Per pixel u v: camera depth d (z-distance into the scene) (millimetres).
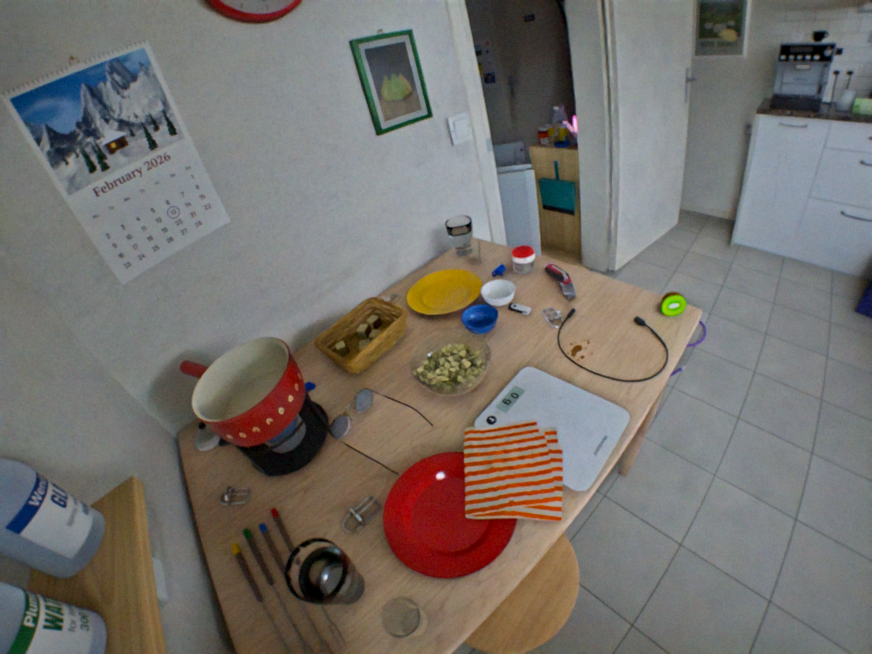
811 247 1572
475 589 391
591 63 1398
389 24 749
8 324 367
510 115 3240
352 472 581
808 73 1209
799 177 1425
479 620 359
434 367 706
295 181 769
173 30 490
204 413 538
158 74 502
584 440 506
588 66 1418
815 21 1201
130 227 569
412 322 879
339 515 518
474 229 1207
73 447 376
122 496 266
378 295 1017
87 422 444
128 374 651
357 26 705
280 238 795
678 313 666
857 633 521
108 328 598
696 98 1938
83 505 230
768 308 1469
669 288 1800
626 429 515
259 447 649
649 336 652
